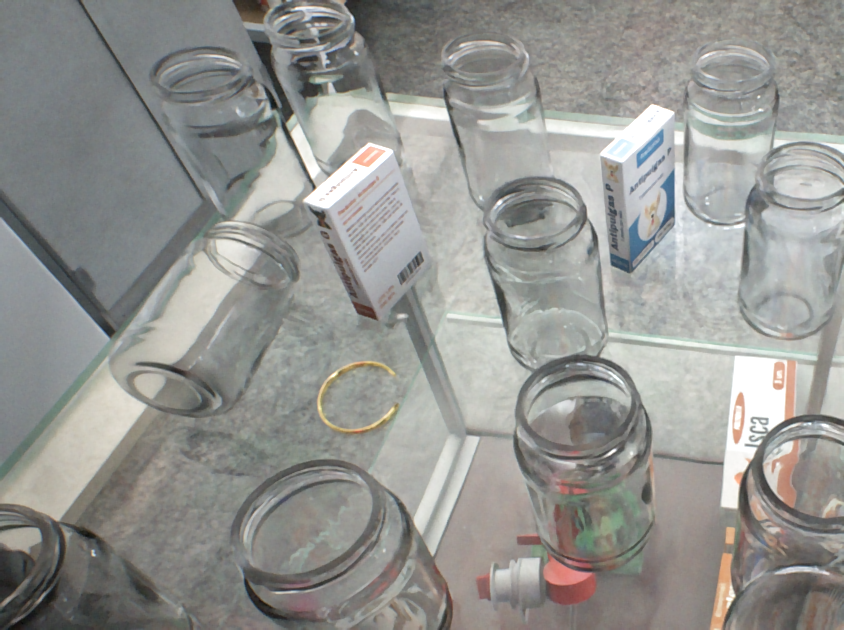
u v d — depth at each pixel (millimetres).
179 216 1941
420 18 2691
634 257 625
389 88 2439
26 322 1372
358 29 2644
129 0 1759
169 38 1868
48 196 1619
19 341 1364
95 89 1697
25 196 1575
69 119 1647
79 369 1477
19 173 1560
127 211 1798
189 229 2003
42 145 1598
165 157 1885
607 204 588
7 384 1354
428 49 2575
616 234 607
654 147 581
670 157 610
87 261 1715
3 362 1343
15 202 1558
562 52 2568
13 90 1536
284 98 2401
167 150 1888
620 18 2695
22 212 1573
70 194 1663
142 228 1841
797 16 2689
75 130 1661
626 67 2514
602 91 2433
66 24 1626
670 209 648
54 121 1617
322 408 549
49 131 1609
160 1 1837
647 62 2530
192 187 1972
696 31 2641
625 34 2633
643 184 589
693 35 2626
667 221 652
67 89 1638
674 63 2525
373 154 556
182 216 1950
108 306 1777
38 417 1413
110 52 1724
